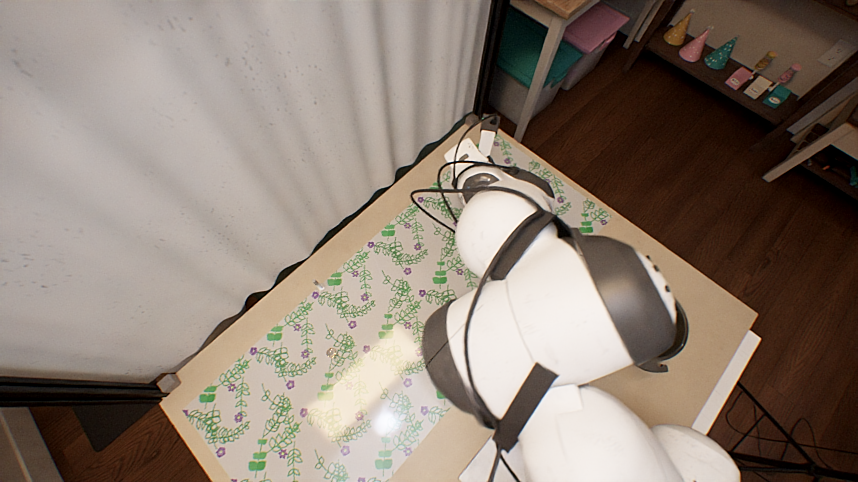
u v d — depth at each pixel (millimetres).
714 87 1836
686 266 902
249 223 690
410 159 1004
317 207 831
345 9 535
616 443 249
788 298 1589
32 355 526
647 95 2062
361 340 830
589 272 270
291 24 484
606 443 249
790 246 1688
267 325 847
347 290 877
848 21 1545
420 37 705
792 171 1856
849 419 1394
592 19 1868
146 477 1326
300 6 474
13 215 389
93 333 567
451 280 886
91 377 650
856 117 1412
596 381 796
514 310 286
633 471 243
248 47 464
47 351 537
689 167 1866
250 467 730
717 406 777
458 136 1064
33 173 381
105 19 337
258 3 440
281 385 792
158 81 405
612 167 1866
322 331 838
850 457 1342
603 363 267
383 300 867
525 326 278
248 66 481
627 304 251
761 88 1740
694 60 1888
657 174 1849
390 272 895
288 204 730
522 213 333
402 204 974
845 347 1503
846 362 1479
